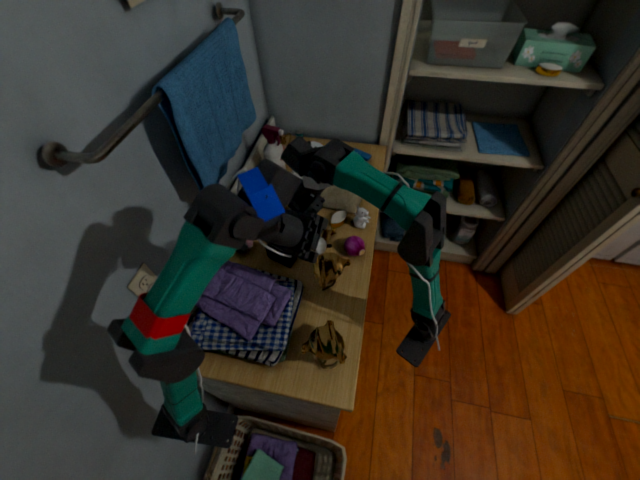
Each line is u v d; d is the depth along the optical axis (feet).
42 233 1.630
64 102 1.637
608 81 3.396
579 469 4.534
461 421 4.927
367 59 3.687
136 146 2.174
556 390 5.174
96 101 1.818
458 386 5.237
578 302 6.120
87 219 1.881
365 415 5.001
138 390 2.615
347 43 3.591
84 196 1.837
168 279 1.300
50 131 1.590
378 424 4.922
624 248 6.214
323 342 2.527
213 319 2.665
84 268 1.914
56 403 1.868
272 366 2.581
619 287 6.303
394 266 6.699
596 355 5.504
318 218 1.727
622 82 3.307
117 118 1.981
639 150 3.528
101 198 1.956
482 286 6.370
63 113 1.640
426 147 4.686
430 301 2.197
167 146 2.496
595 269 6.568
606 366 5.389
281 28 3.608
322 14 3.408
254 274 2.842
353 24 3.424
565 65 3.586
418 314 2.451
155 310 1.304
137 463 2.761
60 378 1.868
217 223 1.245
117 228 2.121
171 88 1.919
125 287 2.281
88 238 1.908
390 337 5.763
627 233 5.875
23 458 1.718
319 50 3.717
